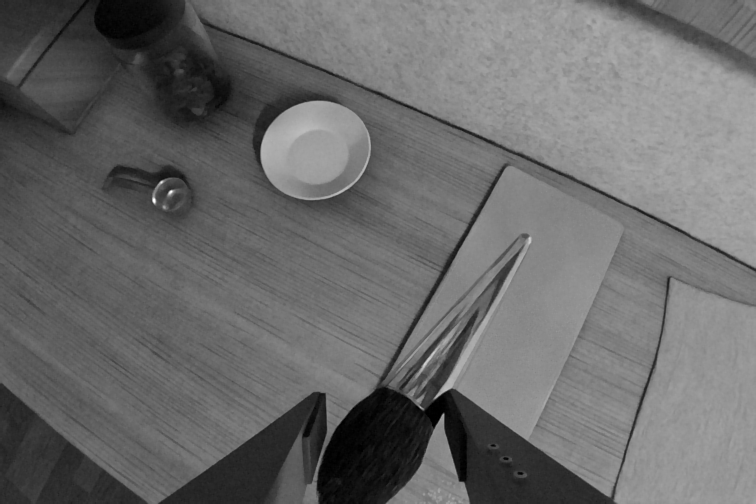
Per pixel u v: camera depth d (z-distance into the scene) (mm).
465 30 342
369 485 114
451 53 373
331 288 391
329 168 419
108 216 419
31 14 372
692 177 353
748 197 334
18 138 454
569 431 348
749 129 279
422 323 375
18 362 376
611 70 304
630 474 334
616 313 377
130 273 401
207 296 392
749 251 393
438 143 434
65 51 399
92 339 382
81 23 402
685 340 366
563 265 388
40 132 455
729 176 328
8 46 361
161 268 401
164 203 418
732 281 382
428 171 424
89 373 372
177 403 364
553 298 379
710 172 336
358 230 408
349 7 382
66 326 386
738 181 326
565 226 399
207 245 407
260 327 382
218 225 413
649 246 395
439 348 147
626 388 357
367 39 411
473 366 363
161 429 357
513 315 375
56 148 447
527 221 401
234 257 403
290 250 403
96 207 423
